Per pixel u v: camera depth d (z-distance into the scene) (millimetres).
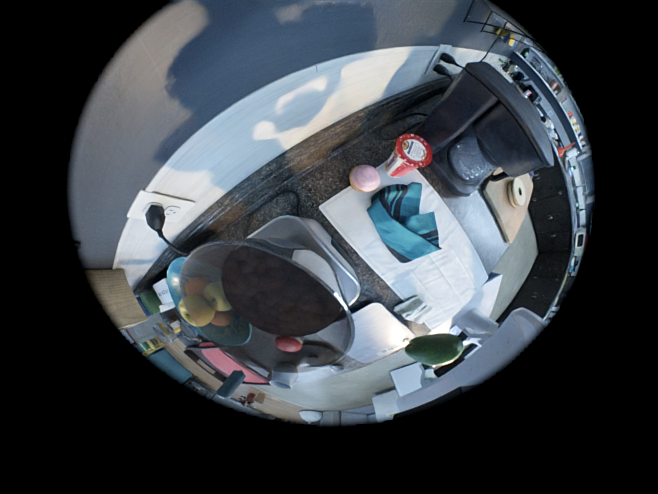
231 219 329
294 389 606
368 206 337
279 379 137
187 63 57
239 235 326
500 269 1008
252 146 213
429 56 212
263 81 128
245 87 122
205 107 109
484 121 152
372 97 282
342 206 338
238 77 106
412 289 287
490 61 386
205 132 132
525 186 319
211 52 64
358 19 93
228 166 212
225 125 148
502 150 147
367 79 218
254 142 208
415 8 75
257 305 101
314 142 293
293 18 70
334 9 72
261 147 229
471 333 69
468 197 337
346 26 100
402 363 773
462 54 239
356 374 754
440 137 259
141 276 193
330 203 340
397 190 323
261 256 112
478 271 282
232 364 184
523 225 1110
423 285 287
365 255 312
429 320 257
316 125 269
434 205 333
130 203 97
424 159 244
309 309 100
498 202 311
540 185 812
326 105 232
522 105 94
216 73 86
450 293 274
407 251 297
